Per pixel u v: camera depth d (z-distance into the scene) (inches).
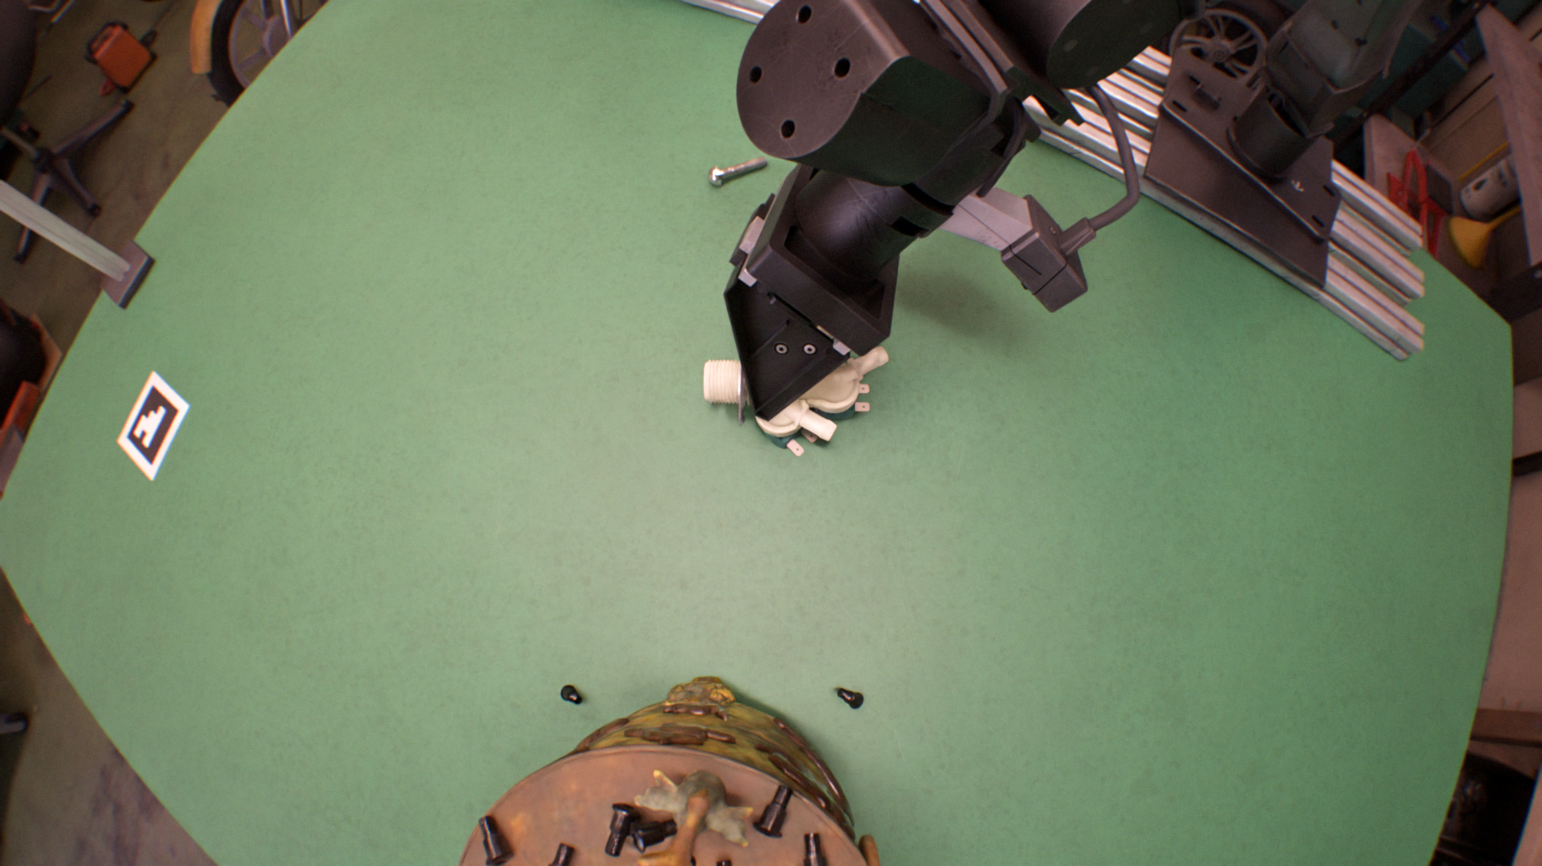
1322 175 17.27
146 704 13.61
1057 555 15.59
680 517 15.79
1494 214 37.15
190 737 13.47
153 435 16.07
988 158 9.61
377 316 17.26
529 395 16.62
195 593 14.73
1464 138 43.04
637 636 14.96
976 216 10.91
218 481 15.73
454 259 17.78
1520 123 21.80
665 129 19.08
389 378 16.71
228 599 14.75
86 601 14.35
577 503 15.84
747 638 15.00
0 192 11.21
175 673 13.99
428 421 16.38
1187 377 17.00
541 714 14.35
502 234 18.01
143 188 58.21
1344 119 48.17
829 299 11.12
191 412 16.33
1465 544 15.48
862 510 15.89
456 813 13.51
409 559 15.32
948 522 15.82
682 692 12.77
